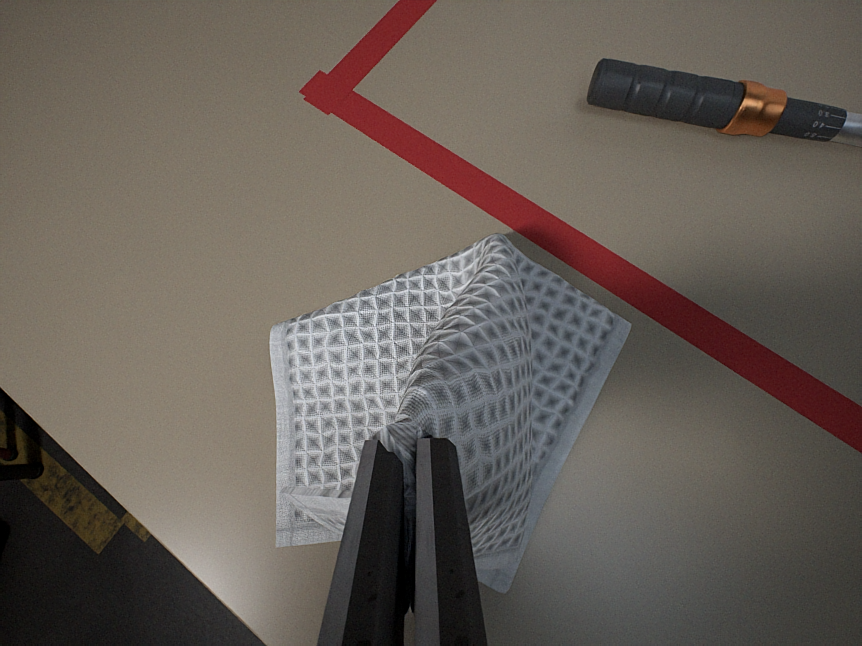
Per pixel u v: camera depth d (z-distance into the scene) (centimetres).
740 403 22.9
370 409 22.9
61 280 26.1
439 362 13.3
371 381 22.7
